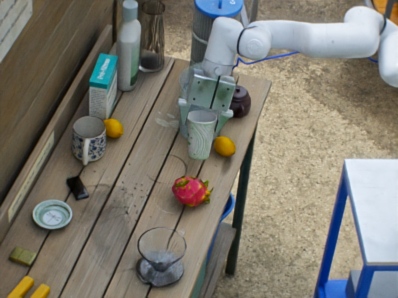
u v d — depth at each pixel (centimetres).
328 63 470.3
